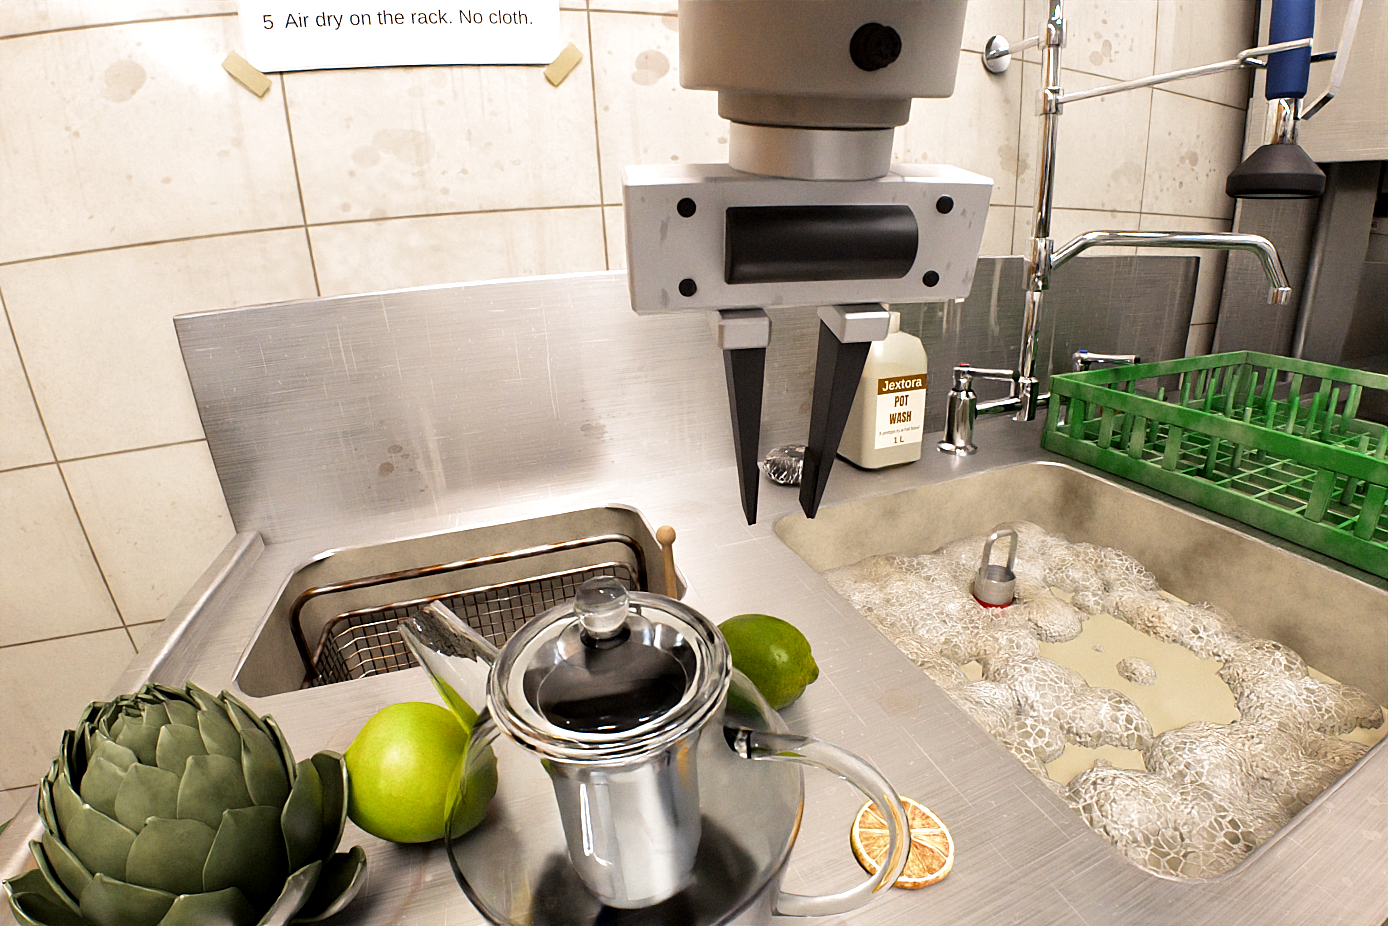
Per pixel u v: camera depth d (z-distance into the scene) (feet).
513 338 2.025
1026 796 0.918
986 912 0.745
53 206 1.489
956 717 1.103
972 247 0.672
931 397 2.718
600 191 2.042
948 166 0.697
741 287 0.662
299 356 1.807
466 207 1.913
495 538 2.070
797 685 1.083
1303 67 1.351
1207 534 1.784
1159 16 2.607
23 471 1.657
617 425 2.250
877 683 1.212
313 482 1.937
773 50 0.472
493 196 1.931
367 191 1.796
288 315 1.760
